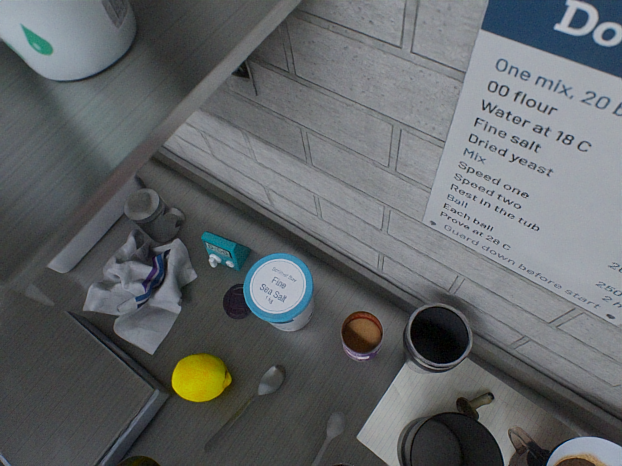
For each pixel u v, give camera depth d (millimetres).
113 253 853
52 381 680
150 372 739
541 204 327
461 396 667
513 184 329
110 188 210
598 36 205
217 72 233
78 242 822
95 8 213
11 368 770
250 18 246
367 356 661
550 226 342
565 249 354
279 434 673
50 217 199
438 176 380
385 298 742
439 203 415
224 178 808
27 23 201
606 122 239
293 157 542
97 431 639
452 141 331
